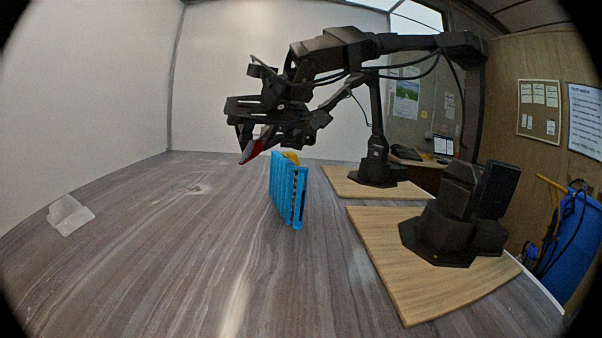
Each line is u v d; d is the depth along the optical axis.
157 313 0.162
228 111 0.269
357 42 0.206
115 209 0.368
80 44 0.269
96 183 0.483
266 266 0.296
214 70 0.974
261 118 0.282
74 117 0.363
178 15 0.793
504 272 0.203
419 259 0.298
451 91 1.666
